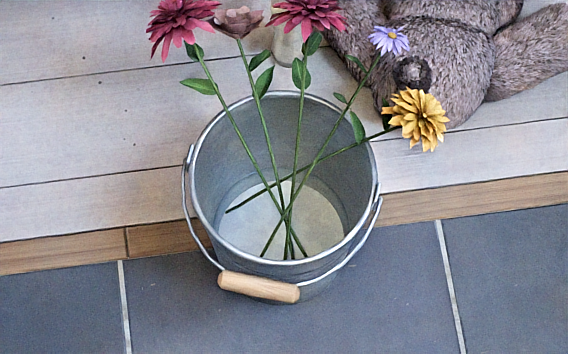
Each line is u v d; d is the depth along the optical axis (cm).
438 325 180.3
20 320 179.9
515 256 183.8
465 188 187.2
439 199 186.6
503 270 183.1
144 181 187.1
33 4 196.8
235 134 172.2
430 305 181.2
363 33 188.1
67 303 180.8
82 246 183.6
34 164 187.8
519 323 180.5
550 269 183.2
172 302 181.0
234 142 173.5
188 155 163.7
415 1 182.7
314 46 164.8
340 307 181.0
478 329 180.1
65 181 187.0
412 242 184.4
